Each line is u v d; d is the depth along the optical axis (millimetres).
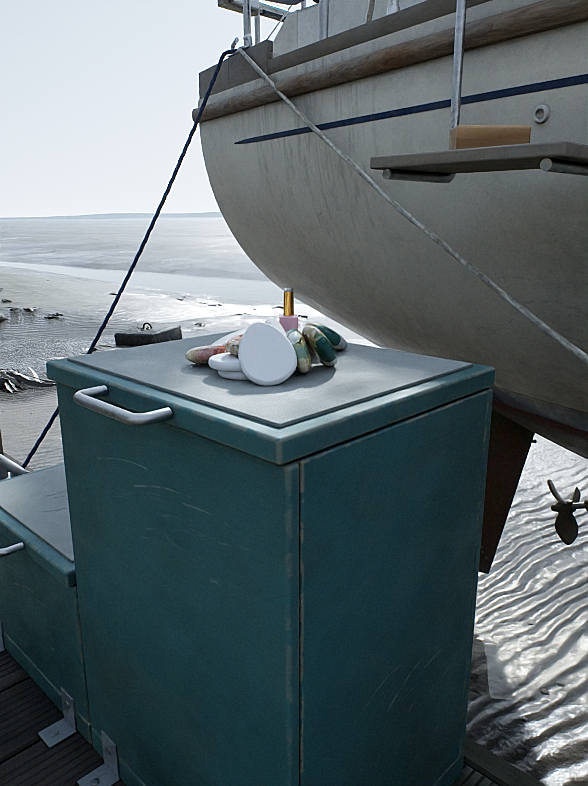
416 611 723
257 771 641
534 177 1214
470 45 1228
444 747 847
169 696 746
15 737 974
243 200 2199
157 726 783
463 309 1558
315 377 690
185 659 702
